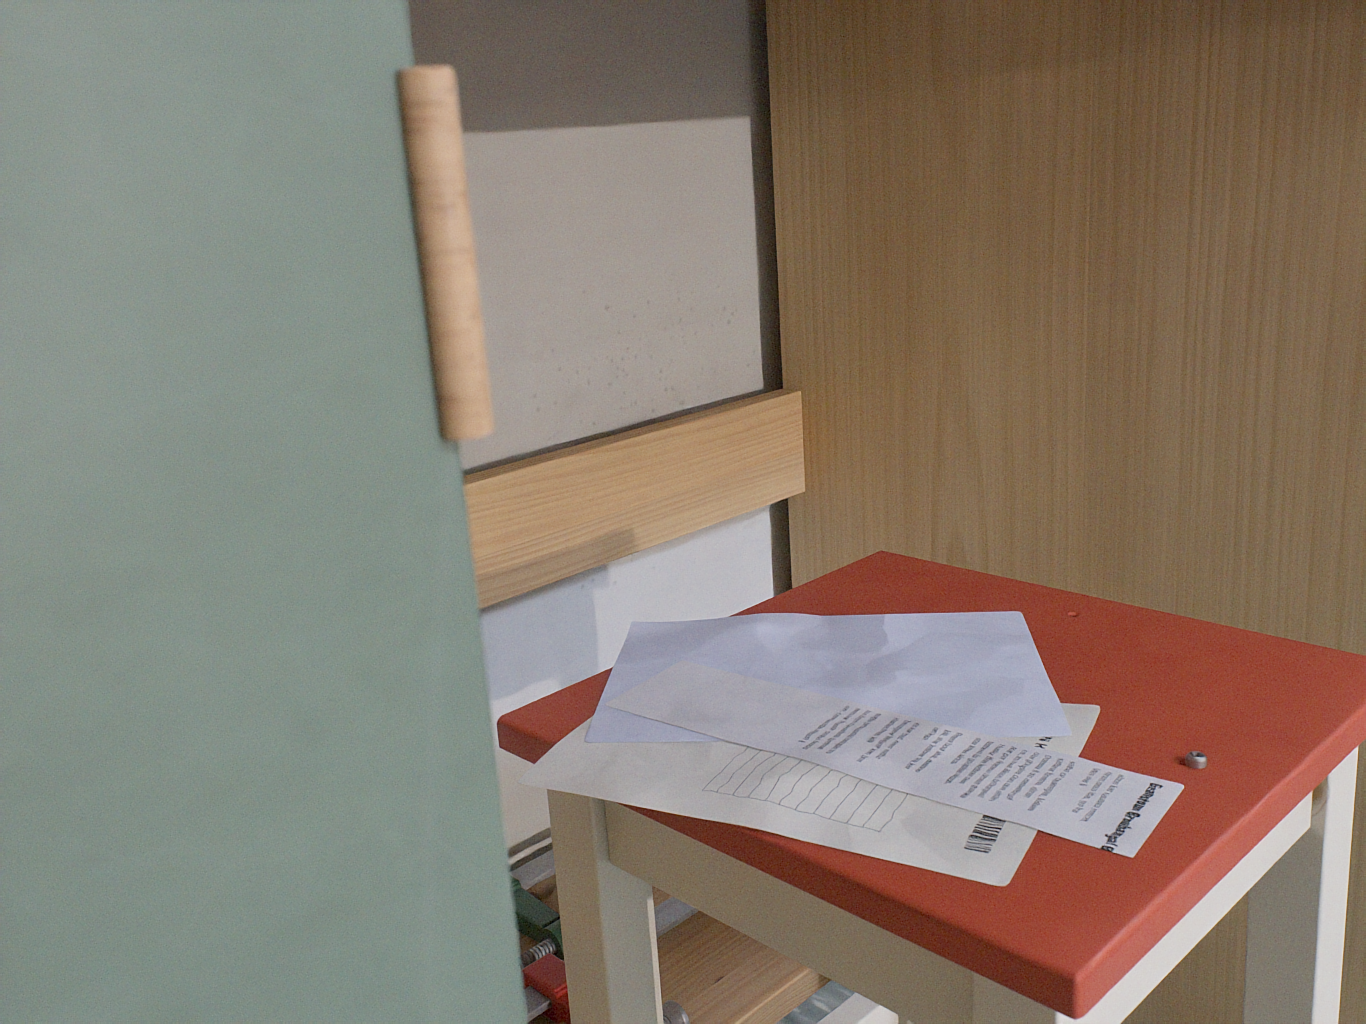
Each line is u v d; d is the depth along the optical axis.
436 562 0.186
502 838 0.203
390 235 0.173
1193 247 0.831
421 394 0.180
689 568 1.100
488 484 0.880
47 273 0.144
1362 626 0.814
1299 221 0.783
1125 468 0.902
